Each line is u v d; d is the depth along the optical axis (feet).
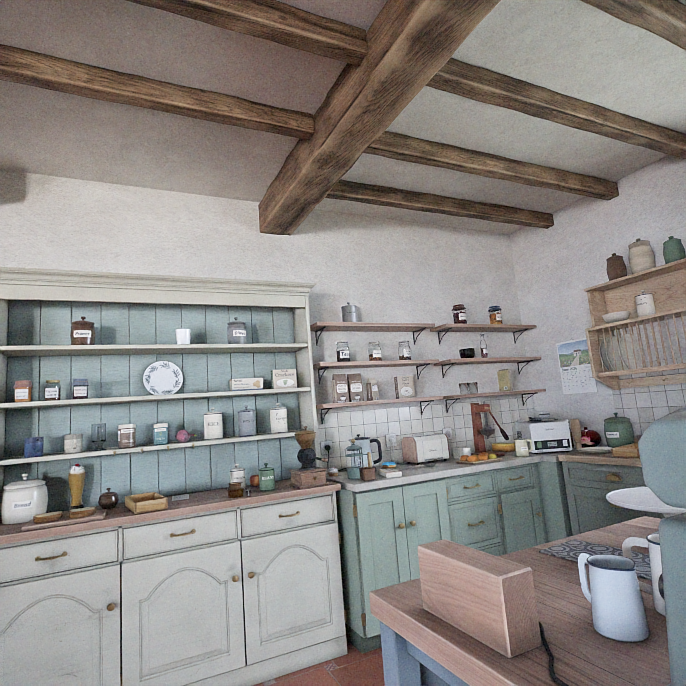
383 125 6.975
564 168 10.297
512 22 6.186
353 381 10.589
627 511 8.822
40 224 8.750
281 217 9.901
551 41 6.572
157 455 8.853
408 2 5.221
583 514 9.655
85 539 6.926
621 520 8.928
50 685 6.408
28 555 6.604
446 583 2.681
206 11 5.234
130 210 9.493
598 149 9.605
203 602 7.394
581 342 11.941
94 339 8.243
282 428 9.355
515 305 13.737
